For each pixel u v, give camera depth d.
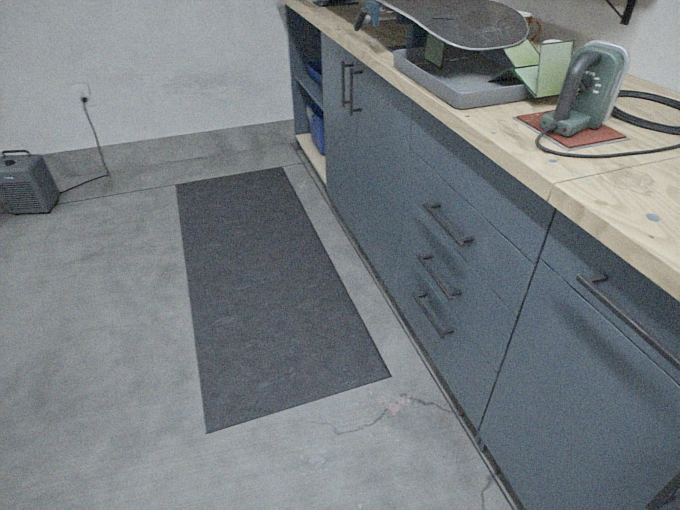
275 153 2.833
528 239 0.881
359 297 1.824
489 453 1.316
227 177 2.589
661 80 1.118
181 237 2.150
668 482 0.693
